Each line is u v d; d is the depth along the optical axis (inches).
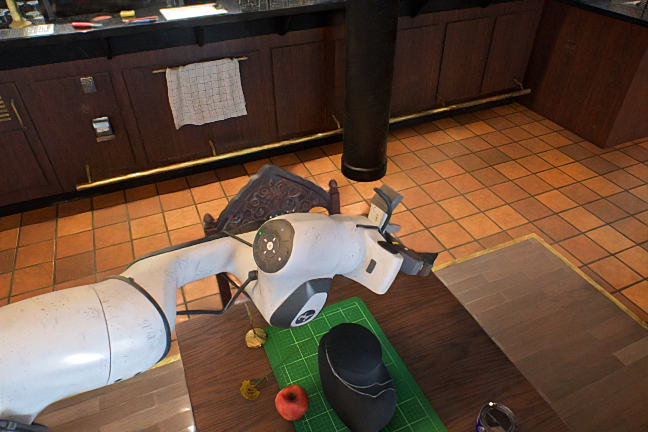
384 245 25.24
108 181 107.70
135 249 100.38
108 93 101.40
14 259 98.23
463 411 39.68
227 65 106.34
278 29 108.92
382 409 34.18
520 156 130.53
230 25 103.94
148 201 114.53
